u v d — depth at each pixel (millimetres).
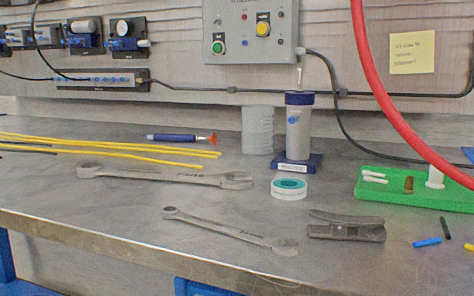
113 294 1418
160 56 880
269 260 341
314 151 738
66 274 1514
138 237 388
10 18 1063
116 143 812
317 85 751
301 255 349
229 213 447
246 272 329
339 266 329
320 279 310
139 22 873
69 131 984
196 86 858
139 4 870
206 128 1068
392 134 863
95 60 966
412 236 382
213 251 358
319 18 711
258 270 325
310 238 381
